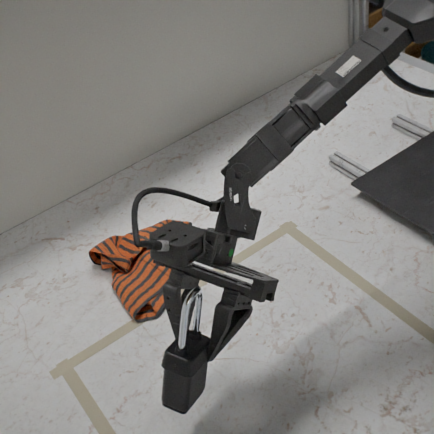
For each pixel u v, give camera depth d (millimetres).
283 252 1031
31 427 868
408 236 1015
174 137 1294
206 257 734
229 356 901
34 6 1018
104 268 1057
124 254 1066
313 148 1215
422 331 883
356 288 955
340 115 1279
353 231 1041
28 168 1142
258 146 738
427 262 970
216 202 774
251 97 1360
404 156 1115
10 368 946
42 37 1047
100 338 960
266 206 1117
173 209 1149
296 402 834
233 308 735
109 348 944
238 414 834
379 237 1022
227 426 824
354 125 1248
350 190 1114
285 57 1362
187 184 1195
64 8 1046
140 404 867
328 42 1413
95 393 891
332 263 997
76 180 1210
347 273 978
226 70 1289
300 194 1126
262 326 930
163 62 1197
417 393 818
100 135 1193
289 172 1175
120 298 998
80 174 1209
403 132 1204
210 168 1220
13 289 1064
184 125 1294
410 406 807
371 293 943
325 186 1131
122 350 938
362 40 754
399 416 799
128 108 1201
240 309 752
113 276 1037
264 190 1149
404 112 1252
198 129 1320
